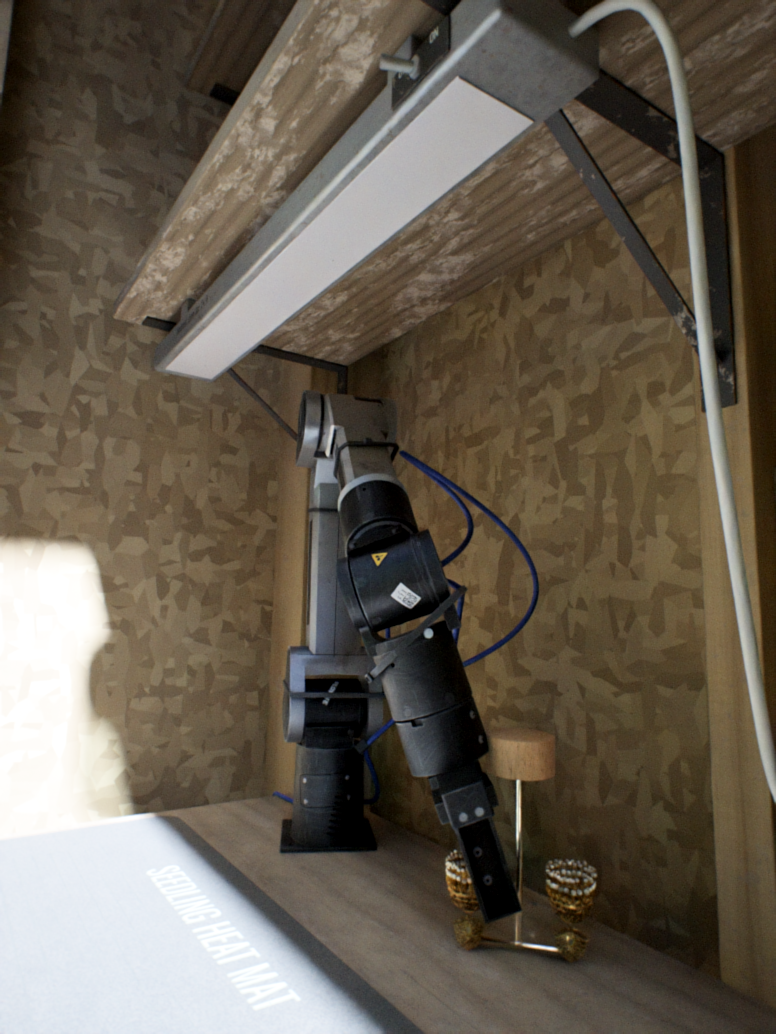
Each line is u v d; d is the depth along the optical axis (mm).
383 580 452
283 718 668
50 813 752
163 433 869
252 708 895
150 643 832
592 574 638
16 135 809
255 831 674
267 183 513
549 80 342
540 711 675
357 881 555
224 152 479
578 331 683
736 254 455
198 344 692
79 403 816
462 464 816
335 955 429
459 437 826
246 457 929
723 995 399
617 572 615
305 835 628
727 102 423
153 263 637
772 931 395
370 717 652
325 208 454
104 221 856
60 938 443
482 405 796
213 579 885
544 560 691
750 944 404
